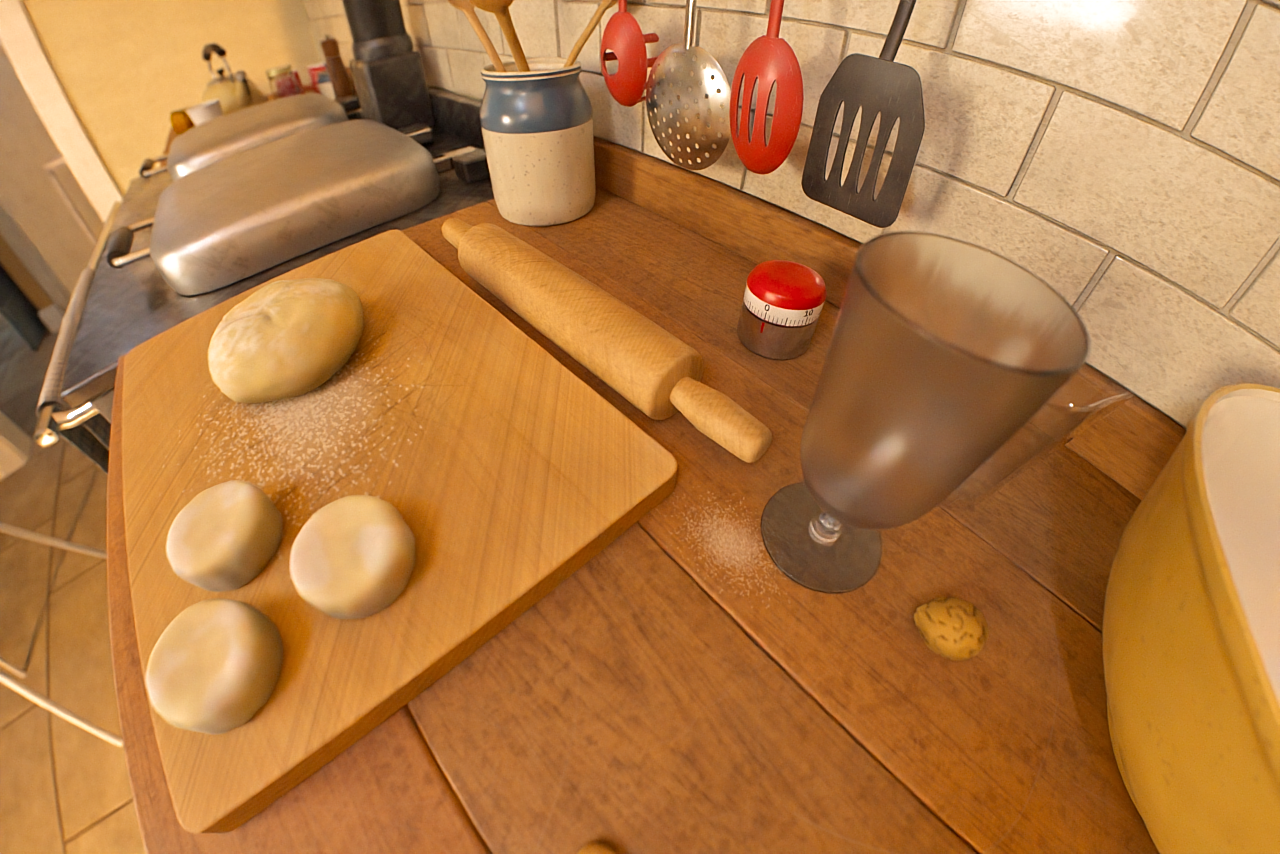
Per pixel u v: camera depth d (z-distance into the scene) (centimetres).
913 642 21.6
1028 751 17.6
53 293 186.5
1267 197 15.0
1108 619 15.9
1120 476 27.5
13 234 157.5
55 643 91.9
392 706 18.6
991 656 20.9
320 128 63.6
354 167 49.7
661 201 51.5
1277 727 6.8
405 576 20.7
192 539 19.4
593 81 50.3
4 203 147.8
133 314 42.5
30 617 95.2
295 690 17.6
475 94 72.0
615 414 28.9
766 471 28.8
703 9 35.9
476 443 27.2
